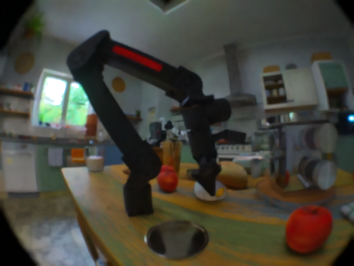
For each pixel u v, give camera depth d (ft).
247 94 6.929
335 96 4.397
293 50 6.224
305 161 0.669
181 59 10.579
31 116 4.487
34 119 4.874
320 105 4.720
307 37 5.407
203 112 0.916
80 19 4.675
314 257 0.188
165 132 7.419
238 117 8.487
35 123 4.936
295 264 0.210
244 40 7.676
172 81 0.882
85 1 3.614
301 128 0.703
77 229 2.719
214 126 9.466
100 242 0.410
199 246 0.441
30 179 3.305
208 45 8.659
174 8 5.402
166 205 0.890
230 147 6.799
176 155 1.723
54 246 1.550
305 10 3.537
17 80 3.385
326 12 2.716
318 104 4.826
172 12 5.668
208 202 0.936
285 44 6.525
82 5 3.781
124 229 0.543
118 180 1.462
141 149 0.776
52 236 1.863
